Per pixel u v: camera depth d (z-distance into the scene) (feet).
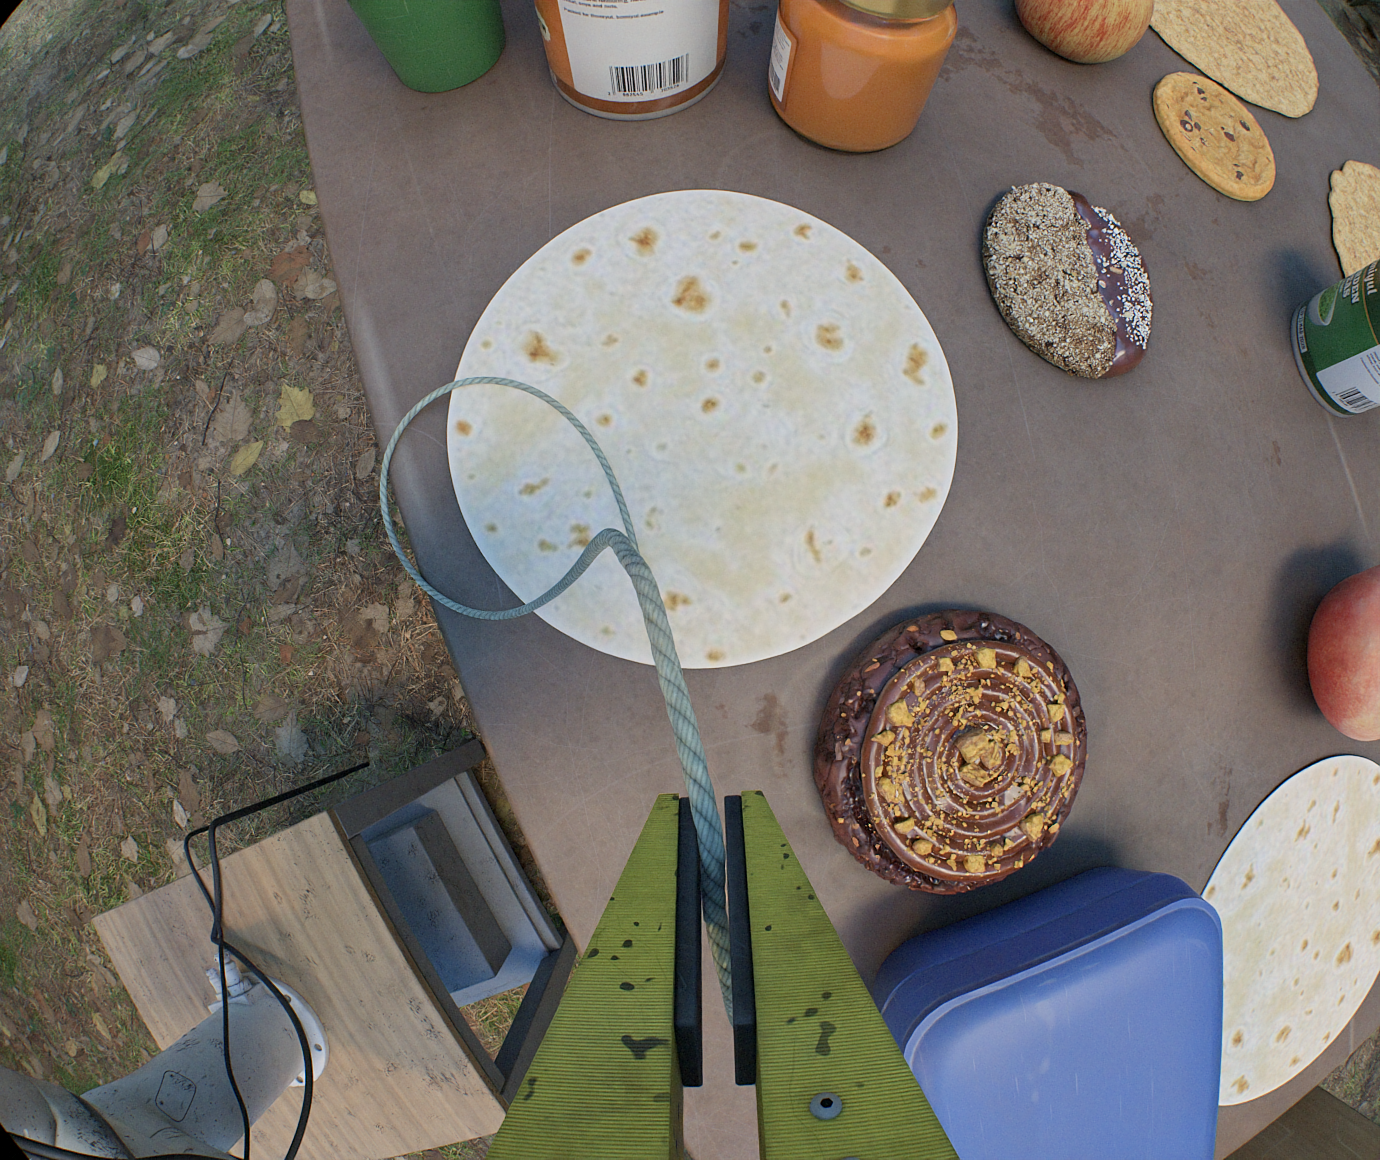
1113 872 0.900
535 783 0.960
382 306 1.001
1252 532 1.008
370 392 0.992
